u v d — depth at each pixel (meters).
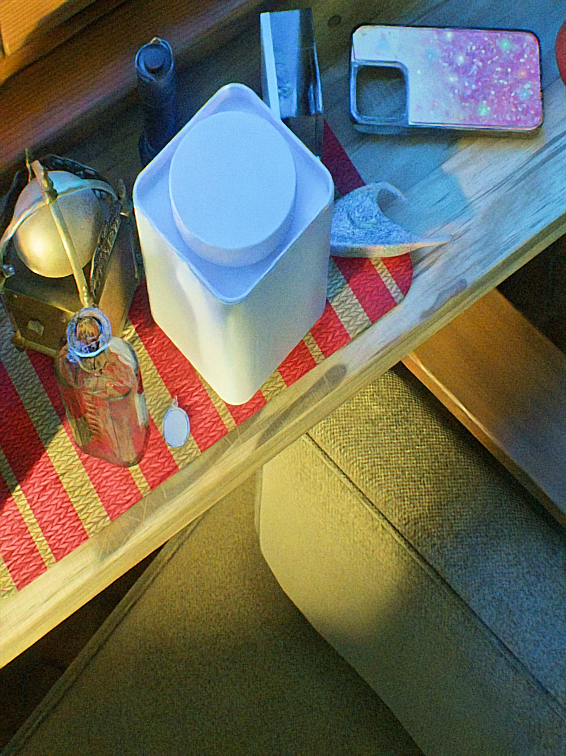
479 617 1.080
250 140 0.847
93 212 0.859
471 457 1.116
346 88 1.046
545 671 1.055
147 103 0.909
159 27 0.972
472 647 1.088
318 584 1.246
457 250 0.996
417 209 1.009
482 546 1.088
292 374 0.960
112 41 0.968
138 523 0.925
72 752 1.370
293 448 1.147
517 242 0.998
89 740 1.373
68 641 1.849
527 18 1.067
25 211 0.842
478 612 1.076
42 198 0.841
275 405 0.955
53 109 0.948
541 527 1.096
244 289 0.833
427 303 0.982
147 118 0.927
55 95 0.952
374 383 1.138
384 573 1.118
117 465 0.937
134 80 0.957
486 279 0.997
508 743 1.121
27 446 0.942
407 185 1.016
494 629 1.071
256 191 0.834
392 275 0.986
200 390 0.956
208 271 0.838
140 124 1.036
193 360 0.953
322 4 1.073
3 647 0.900
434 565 1.090
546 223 1.004
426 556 1.093
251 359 0.901
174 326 0.940
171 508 0.929
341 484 1.127
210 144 0.846
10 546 0.917
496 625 1.070
